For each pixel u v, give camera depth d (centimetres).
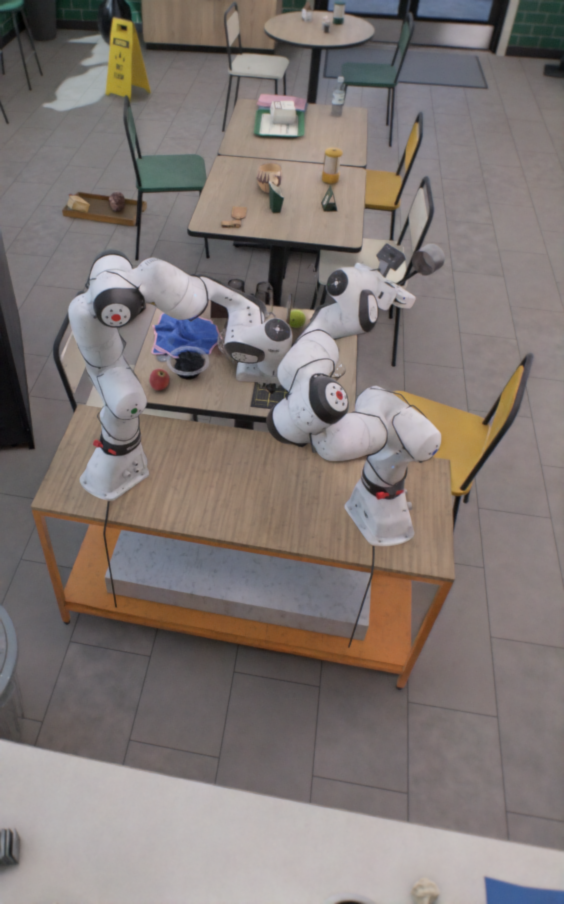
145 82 609.5
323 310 195.0
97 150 536.3
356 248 297.9
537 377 352.7
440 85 625.8
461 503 297.8
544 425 329.3
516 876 124.4
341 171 346.6
